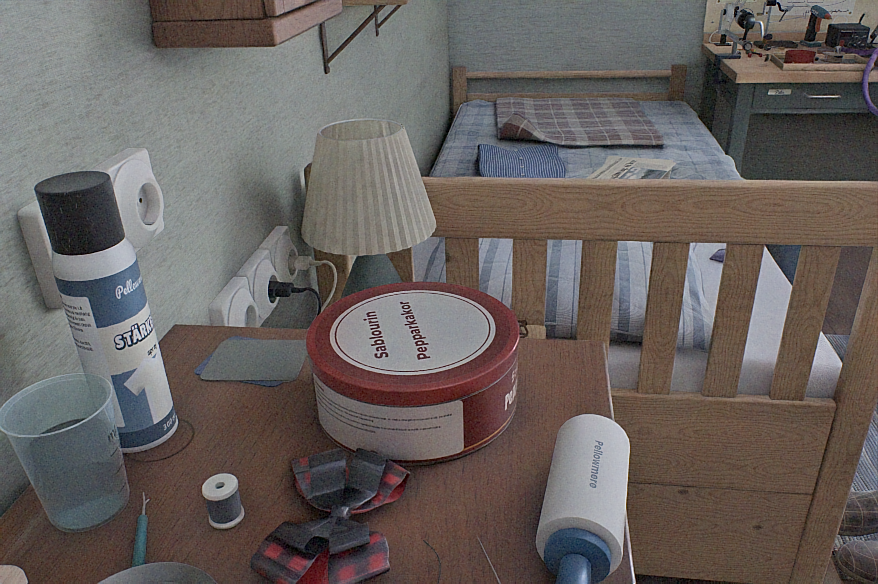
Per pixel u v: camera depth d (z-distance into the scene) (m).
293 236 1.166
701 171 2.119
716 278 1.549
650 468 1.339
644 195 1.102
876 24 2.761
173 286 0.784
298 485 0.533
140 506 0.520
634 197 1.105
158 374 0.566
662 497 1.367
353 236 0.982
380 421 0.529
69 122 0.602
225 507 0.490
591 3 2.870
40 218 0.545
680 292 1.174
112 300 0.516
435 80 2.667
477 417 0.543
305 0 0.787
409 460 0.542
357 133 1.072
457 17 2.960
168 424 0.585
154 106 0.734
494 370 0.536
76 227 0.489
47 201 0.481
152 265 0.740
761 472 1.311
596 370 0.653
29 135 0.556
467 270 1.206
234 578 0.460
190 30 0.712
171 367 0.681
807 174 3.066
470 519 0.498
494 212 1.147
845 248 2.870
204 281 0.857
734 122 2.444
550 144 2.205
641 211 1.114
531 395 0.623
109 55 0.655
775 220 1.093
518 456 0.554
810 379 1.247
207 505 0.493
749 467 1.309
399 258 1.212
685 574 1.450
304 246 1.222
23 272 0.554
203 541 0.488
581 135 2.393
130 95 0.690
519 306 1.224
